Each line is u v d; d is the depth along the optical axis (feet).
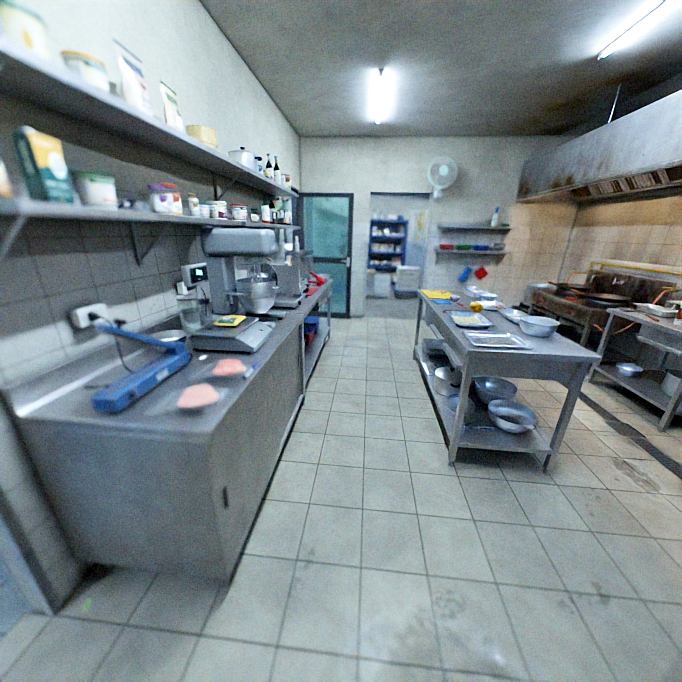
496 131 13.059
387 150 14.192
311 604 3.890
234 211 7.064
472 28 6.598
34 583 3.495
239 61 7.853
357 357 11.625
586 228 13.686
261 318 6.758
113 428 3.048
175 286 5.729
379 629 3.661
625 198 11.664
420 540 4.737
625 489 5.796
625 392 9.465
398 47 7.335
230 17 6.439
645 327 8.113
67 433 3.134
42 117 3.294
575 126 12.248
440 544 4.683
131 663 3.325
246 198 8.747
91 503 3.498
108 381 3.846
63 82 2.727
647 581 4.246
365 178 14.700
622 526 5.049
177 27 5.396
